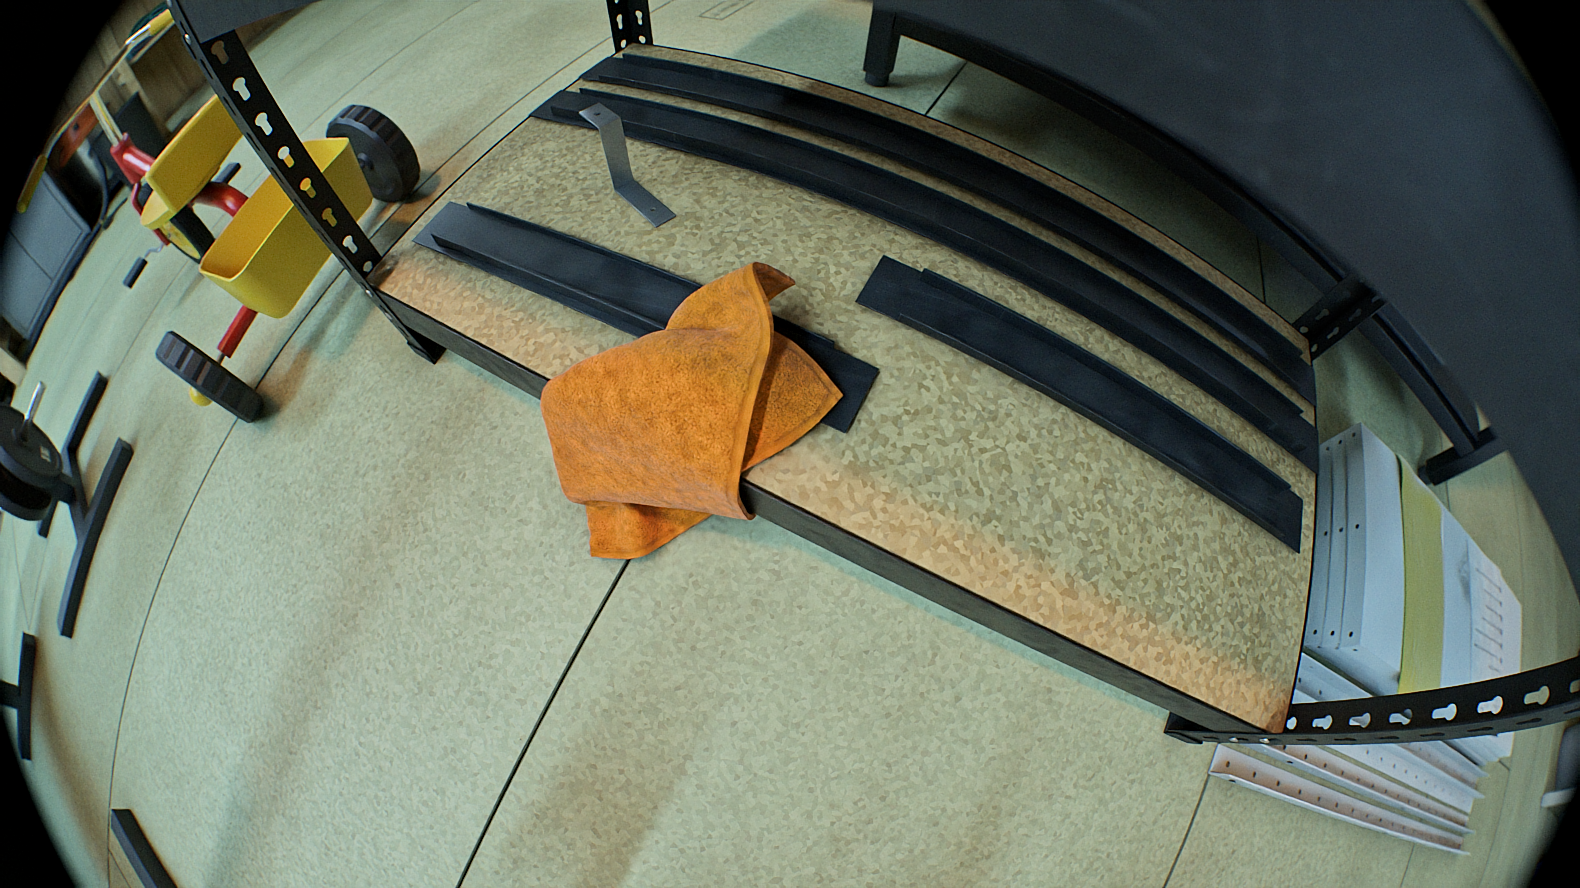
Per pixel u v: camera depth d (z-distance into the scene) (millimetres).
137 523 397
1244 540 350
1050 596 329
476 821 359
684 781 390
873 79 695
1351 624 384
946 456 357
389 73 743
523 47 747
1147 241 430
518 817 365
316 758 353
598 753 392
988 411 371
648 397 324
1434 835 335
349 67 777
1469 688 143
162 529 402
